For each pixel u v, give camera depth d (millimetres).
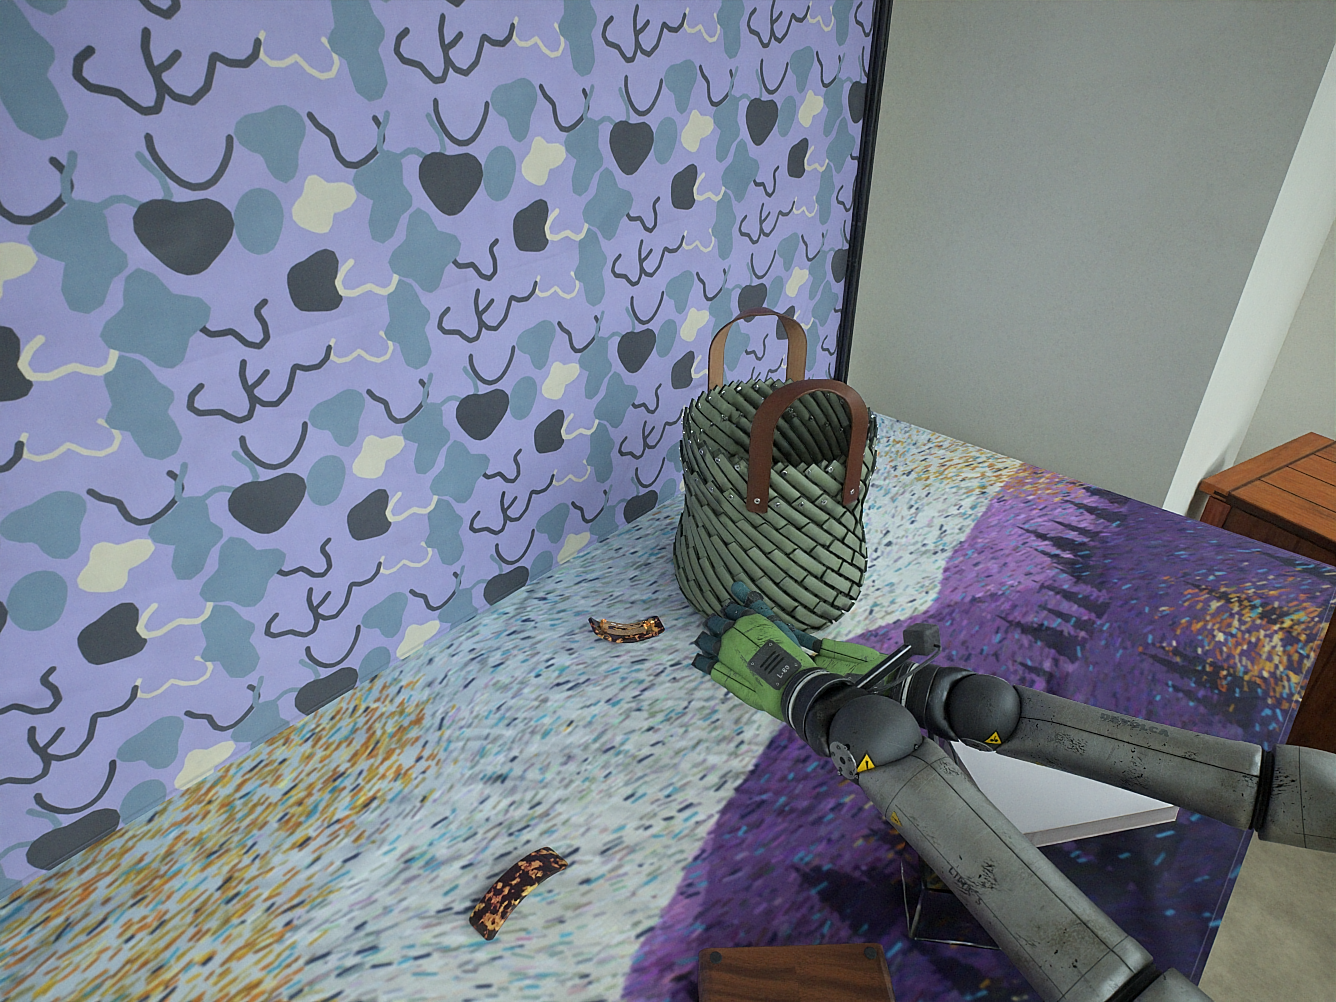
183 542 792
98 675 777
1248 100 1153
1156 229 1289
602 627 1057
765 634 777
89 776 806
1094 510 1330
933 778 613
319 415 850
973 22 1344
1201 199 1235
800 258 1400
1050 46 1286
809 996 643
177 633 820
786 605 1015
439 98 823
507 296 973
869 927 755
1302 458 1822
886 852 819
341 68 745
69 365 671
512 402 1038
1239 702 982
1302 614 1114
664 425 1286
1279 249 1391
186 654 835
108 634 771
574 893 785
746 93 1154
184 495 777
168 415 741
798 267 1405
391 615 1015
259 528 845
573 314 1061
